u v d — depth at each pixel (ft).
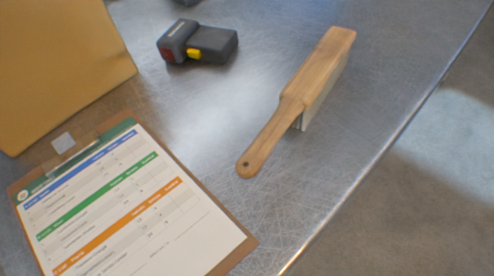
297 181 1.199
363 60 1.609
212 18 2.013
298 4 2.027
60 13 1.209
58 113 1.481
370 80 1.510
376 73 1.538
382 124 1.333
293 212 1.121
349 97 1.452
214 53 1.627
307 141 1.315
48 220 1.171
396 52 1.630
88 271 1.032
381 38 1.718
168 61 1.728
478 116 4.610
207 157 1.312
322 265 3.505
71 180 1.285
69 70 1.397
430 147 4.350
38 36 1.193
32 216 1.188
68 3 1.210
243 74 1.627
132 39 1.956
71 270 1.037
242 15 2.000
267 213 1.129
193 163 1.300
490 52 5.556
